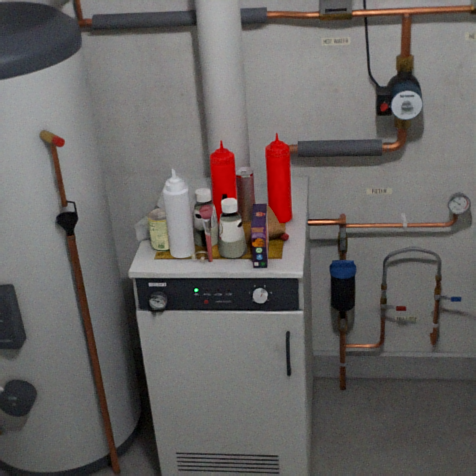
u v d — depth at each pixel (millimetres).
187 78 2530
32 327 2363
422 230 2713
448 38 2379
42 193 2188
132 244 2867
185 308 2223
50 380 2469
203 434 2455
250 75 2503
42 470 2651
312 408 2915
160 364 2333
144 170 2712
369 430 2797
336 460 2685
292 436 2419
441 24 2361
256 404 2370
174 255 2219
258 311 2204
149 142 2657
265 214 2134
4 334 2313
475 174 2589
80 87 2214
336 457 2697
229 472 2526
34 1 2458
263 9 2334
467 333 2905
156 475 2681
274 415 2385
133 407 2780
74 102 2189
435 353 2956
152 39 2478
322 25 2400
